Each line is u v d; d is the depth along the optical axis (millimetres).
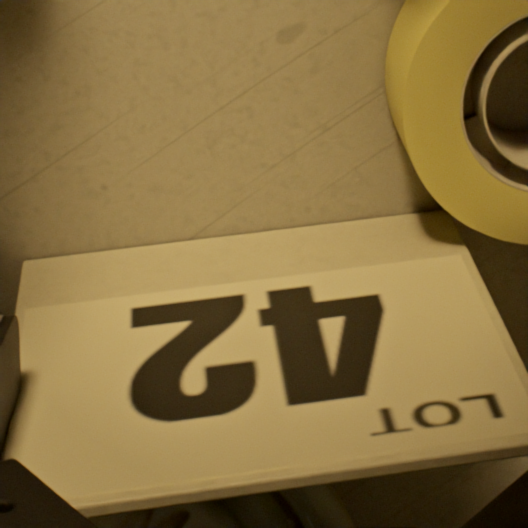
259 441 208
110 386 225
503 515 156
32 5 253
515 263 284
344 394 218
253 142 268
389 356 228
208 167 268
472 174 255
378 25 264
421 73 247
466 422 209
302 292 249
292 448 206
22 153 262
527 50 269
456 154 253
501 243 282
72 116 261
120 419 216
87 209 267
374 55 265
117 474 203
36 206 266
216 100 264
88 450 209
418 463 203
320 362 227
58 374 229
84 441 211
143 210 269
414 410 213
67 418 217
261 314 243
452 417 211
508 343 230
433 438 206
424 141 251
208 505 282
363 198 275
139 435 212
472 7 245
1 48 255
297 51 263
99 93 260
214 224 272
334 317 240
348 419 212
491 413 211
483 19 246
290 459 204
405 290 248
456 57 247
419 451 204
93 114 261
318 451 205
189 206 270
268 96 265
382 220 274
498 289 285
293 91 265
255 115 266
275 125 267
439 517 301
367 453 204
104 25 256
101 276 260
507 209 258
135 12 256
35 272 263
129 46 258
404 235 268
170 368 229
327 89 266
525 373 221
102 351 235
